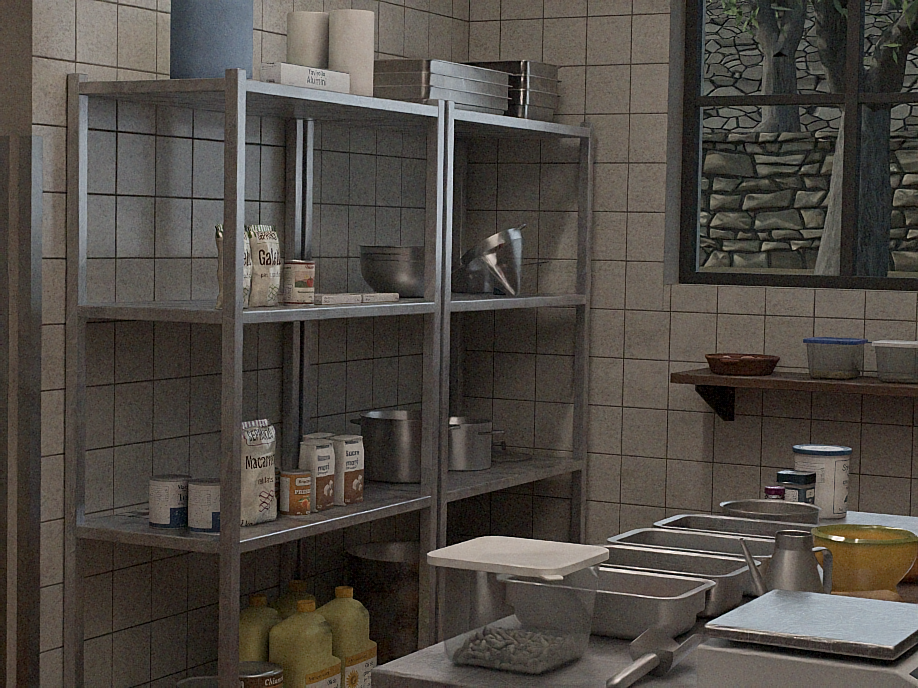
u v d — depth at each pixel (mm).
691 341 5714
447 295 4971
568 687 2120
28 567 4265
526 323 5979
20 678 4291
